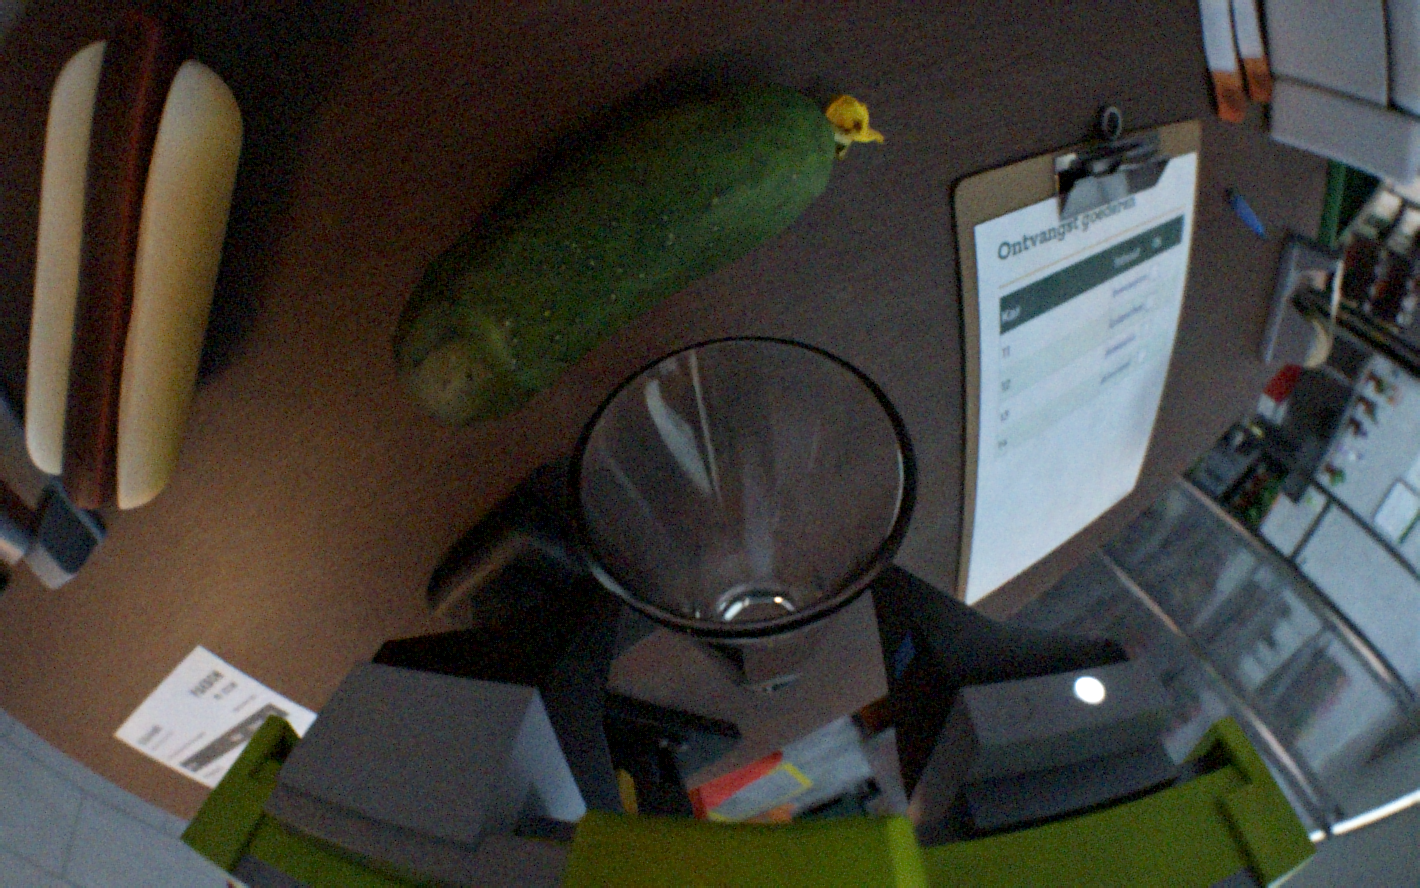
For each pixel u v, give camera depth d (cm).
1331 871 105.2
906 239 17.7
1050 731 5.7
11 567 11.2
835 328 19.1
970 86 14.6
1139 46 14.2
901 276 18.6
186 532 15.0
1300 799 67.6
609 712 27.3
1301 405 213.1
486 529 18.5
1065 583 209.8
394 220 12.5
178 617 16.8
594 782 13.4
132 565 14.6
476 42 10.4
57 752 39.2
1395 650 141.2
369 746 6.0
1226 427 40.8
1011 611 41.4
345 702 6.7
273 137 9.8
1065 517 33.9
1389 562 149.8
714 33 12.0
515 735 6.4
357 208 11.9
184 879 51.3
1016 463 27.4
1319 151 14.7
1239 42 14.0
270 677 20.6
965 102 14.9
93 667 16.1
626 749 29.9
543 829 6.4
